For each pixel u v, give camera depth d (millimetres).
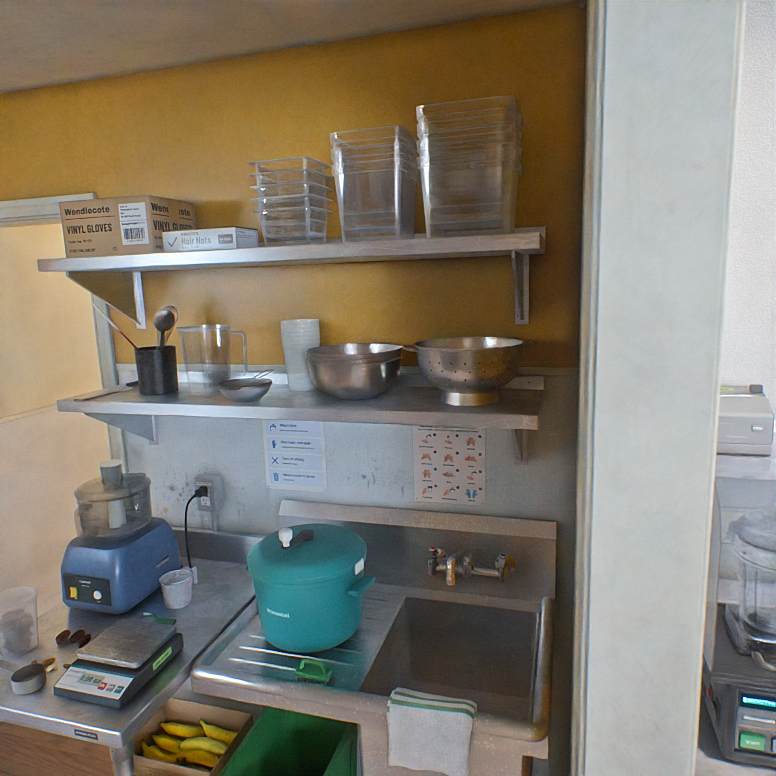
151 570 1766
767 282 1427
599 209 639
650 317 640
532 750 1219
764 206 1400
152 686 1380
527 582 1693
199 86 1746
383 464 1799
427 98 1571
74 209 1658
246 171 1752
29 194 1986
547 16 1456
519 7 1448
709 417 641
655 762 730
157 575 1792
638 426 664
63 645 1552
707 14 576
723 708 1093
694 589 679
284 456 1890
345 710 1333
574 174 1504
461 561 1739
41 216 1978
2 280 2762
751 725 1080
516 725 1212
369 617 1647
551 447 1646
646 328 643
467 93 1540
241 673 1400
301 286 1769
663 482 667
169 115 1790
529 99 1501
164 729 2085
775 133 1368
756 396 1329
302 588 1425
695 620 685
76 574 1676
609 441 676
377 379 1493
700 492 658
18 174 1984
